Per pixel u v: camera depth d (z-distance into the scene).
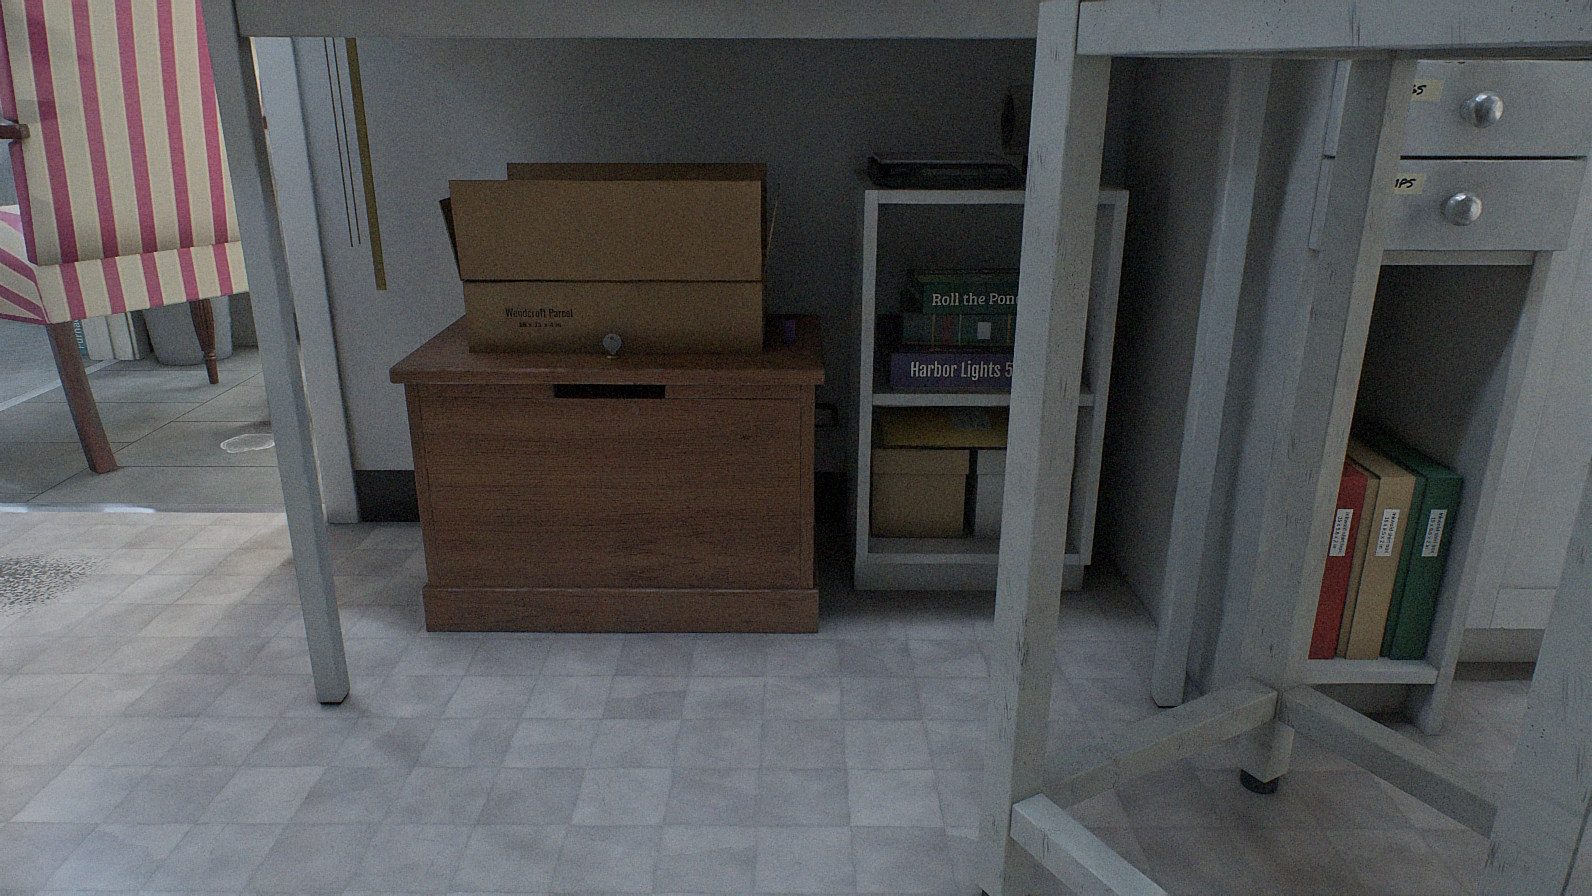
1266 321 1.213
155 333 2.957
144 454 2.290
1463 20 0.539
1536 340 1.257
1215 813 1.179
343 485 1.913
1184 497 1.278
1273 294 1.196
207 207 2.281
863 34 1.113
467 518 1.508
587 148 1.730
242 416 2.546
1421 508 1.250
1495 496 1.214
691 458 1.477
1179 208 1.489
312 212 1.754
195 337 2.969
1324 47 0.605
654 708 1.373
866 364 1.537
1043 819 0.957
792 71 1.689
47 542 1.857
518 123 1.718
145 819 1.166
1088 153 0.799
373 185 1.677
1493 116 1.029
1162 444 1.554
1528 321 1.147
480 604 1.544
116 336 3.026
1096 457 1.582
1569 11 0.499
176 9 2.097
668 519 1.507
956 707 1.376
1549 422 1.296
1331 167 1.076
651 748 1.291
